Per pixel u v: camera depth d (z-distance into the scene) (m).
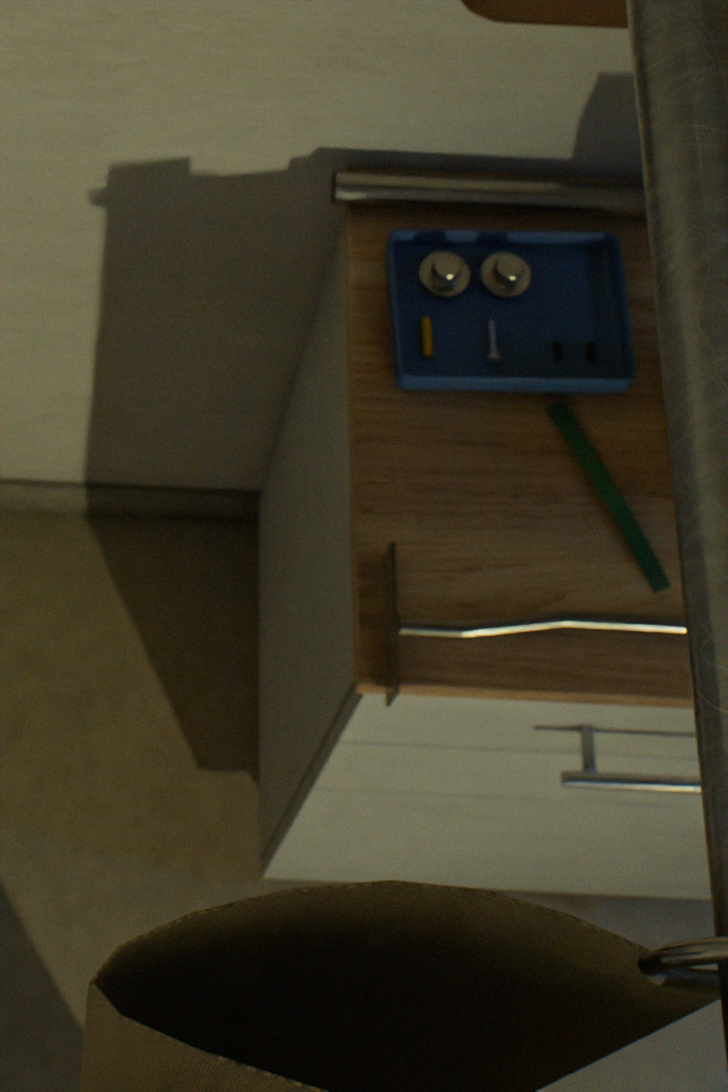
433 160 1.636
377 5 1.451
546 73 1.519
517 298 1.590
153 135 1.620
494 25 1.467
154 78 1.547
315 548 1.787
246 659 2.278
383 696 1.499
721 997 0.341
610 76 1.519
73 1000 2.115
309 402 1.877
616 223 1.625
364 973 0.465
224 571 2.322
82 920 2.150
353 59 1.513
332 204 1.706
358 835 1.906
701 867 1.967
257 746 2.235
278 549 2.071
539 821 1.827
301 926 0.416
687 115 0.401
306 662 1.810
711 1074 2.097
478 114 1.573
